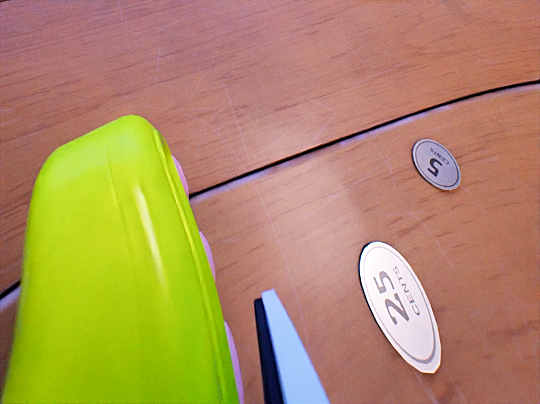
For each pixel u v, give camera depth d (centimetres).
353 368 14.1
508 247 16.2
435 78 19.6
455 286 15.4
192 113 17.7
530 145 18.3
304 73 19.2
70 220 5.3
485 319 15.2
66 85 18.1
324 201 16.1
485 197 16.9
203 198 15.9
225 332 8.0
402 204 16.3
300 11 21.3
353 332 14.4
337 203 16.1
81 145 6.2
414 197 16.5
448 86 19.4
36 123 17.0
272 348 6.4
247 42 20.0
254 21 20.7
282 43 20.1
